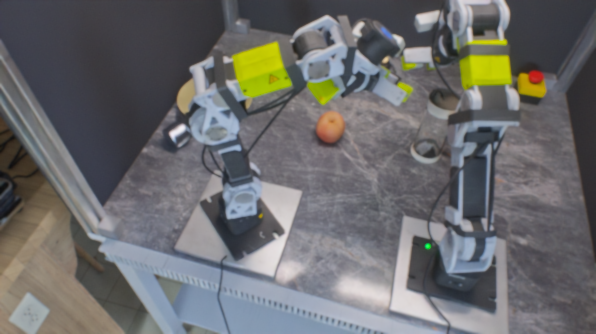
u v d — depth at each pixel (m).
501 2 0.728
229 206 0.863
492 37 0.718
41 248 1.024
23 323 1.009
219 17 1.404
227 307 1.542
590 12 1.144
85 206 0.877
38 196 1.014
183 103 1.190
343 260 0.931
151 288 1.233
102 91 0.908
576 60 1.213
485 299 0.855
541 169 1.105
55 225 1.075
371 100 1.263
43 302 1.071
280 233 0.943
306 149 1.135
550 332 0.840
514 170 1.102
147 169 1.082
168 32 1.114
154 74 1.094
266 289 0.889
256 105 1.240
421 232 0.961
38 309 1.050
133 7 0.947
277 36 1.462
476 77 0.703
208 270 0.913
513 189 1.062
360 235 0.971
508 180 1.080
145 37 1.018
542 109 1.251
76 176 0.828
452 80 1.328
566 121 1.221
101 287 1.826
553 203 1.038
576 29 1.187
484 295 0.860
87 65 0.846
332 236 0.968
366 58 0.668
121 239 0.954
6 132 1.144
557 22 1.187
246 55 0.667
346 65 0.645
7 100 0.645
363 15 1.333
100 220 0.955
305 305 0.869
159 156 1.110
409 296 0.865
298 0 1.357
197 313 1.526
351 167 1.098
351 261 0.930
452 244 0.791
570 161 1.125
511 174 1.093
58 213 1.020
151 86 1.093
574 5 1.142
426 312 0.845
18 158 1.088
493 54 0.709
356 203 1.027
